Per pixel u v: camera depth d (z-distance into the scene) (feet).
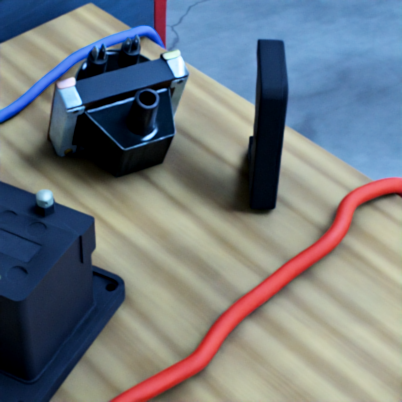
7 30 2.679
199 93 2.416
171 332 1.868
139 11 3.023
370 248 2.045
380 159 6.325
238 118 2.349
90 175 2.185
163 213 2.104
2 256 1.663
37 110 2.348
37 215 1.738
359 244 2.053
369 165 6.279
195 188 2.164
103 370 1.798
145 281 1.960
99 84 2.086
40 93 2.364
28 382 1.736
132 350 1.834
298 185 2.181
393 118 6.640
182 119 2.340
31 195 1.775
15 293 1.604
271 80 1.923
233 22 7.438
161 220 2.088
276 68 1.956
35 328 1.670
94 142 2.142
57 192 2.142
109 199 2.130
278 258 2.017
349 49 7.221
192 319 1.892
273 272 1.988
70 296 1.760
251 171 2.101
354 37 7.338
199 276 1.974
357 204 2.076
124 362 1.813
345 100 6.770
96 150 2.160
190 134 2.300
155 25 3.129
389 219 2.111
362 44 7.274
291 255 2.024
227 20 7.455
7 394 1.725
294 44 7.248
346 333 1.878
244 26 7.402
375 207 2.137
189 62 7.043
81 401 1.748
